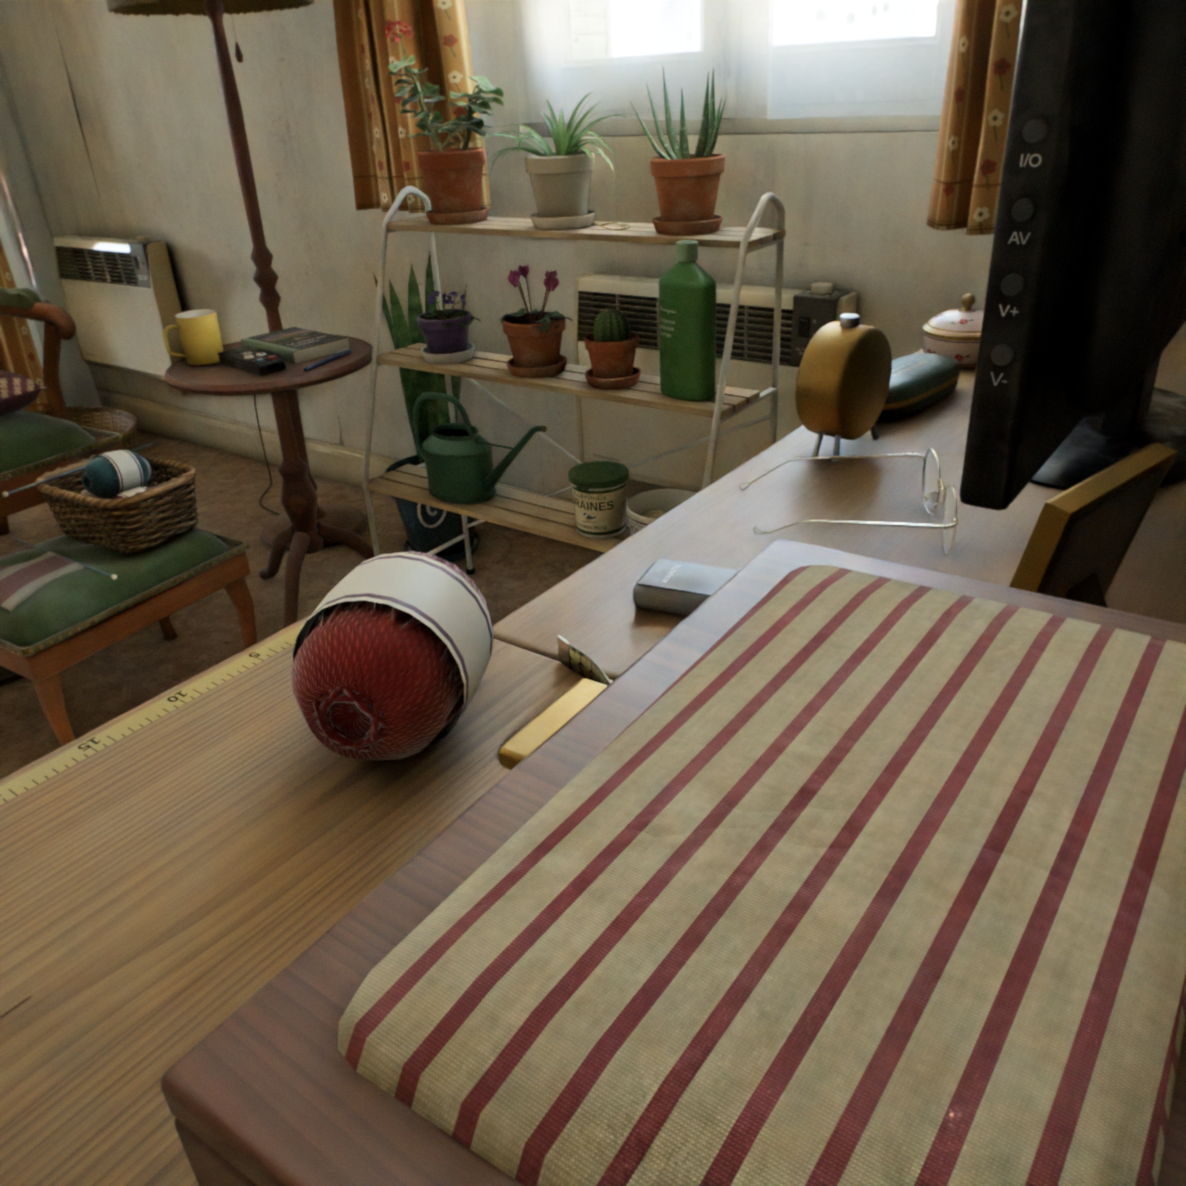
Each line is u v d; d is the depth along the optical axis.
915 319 1.717
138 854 0.411
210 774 0.458
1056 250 0.514
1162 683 0.266
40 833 0.426
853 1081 0.166
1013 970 0.184
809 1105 0.163
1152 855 0.210
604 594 0.641
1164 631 0.306
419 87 1.756
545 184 1.617
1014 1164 0.152
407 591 0.436
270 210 2.615
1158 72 0.505
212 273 2.882
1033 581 0.412
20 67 3.045
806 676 0.277
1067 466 0.768
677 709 0.268
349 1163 0.166
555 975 0.189
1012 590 0.334
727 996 0.183
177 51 2.579
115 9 2.021
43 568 1.660
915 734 0.250
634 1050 0.174
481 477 1.824
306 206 2.525
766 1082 0.167
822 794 0.231
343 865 0.399
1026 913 0.197
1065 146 0.481
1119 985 0.181
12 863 0.410
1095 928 0.193
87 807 0.441
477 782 0.443
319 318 2.675
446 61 1.853
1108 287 0.559
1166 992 0.181
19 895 0.393
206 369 1.920
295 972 0.204
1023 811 0.223
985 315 0.533
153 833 0.423
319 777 0.452
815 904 0.201
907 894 0.202
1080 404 0.598
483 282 2.274
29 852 0.416
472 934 0.200
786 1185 0.152
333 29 2.233
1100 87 0.508
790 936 0.194
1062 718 0.254
